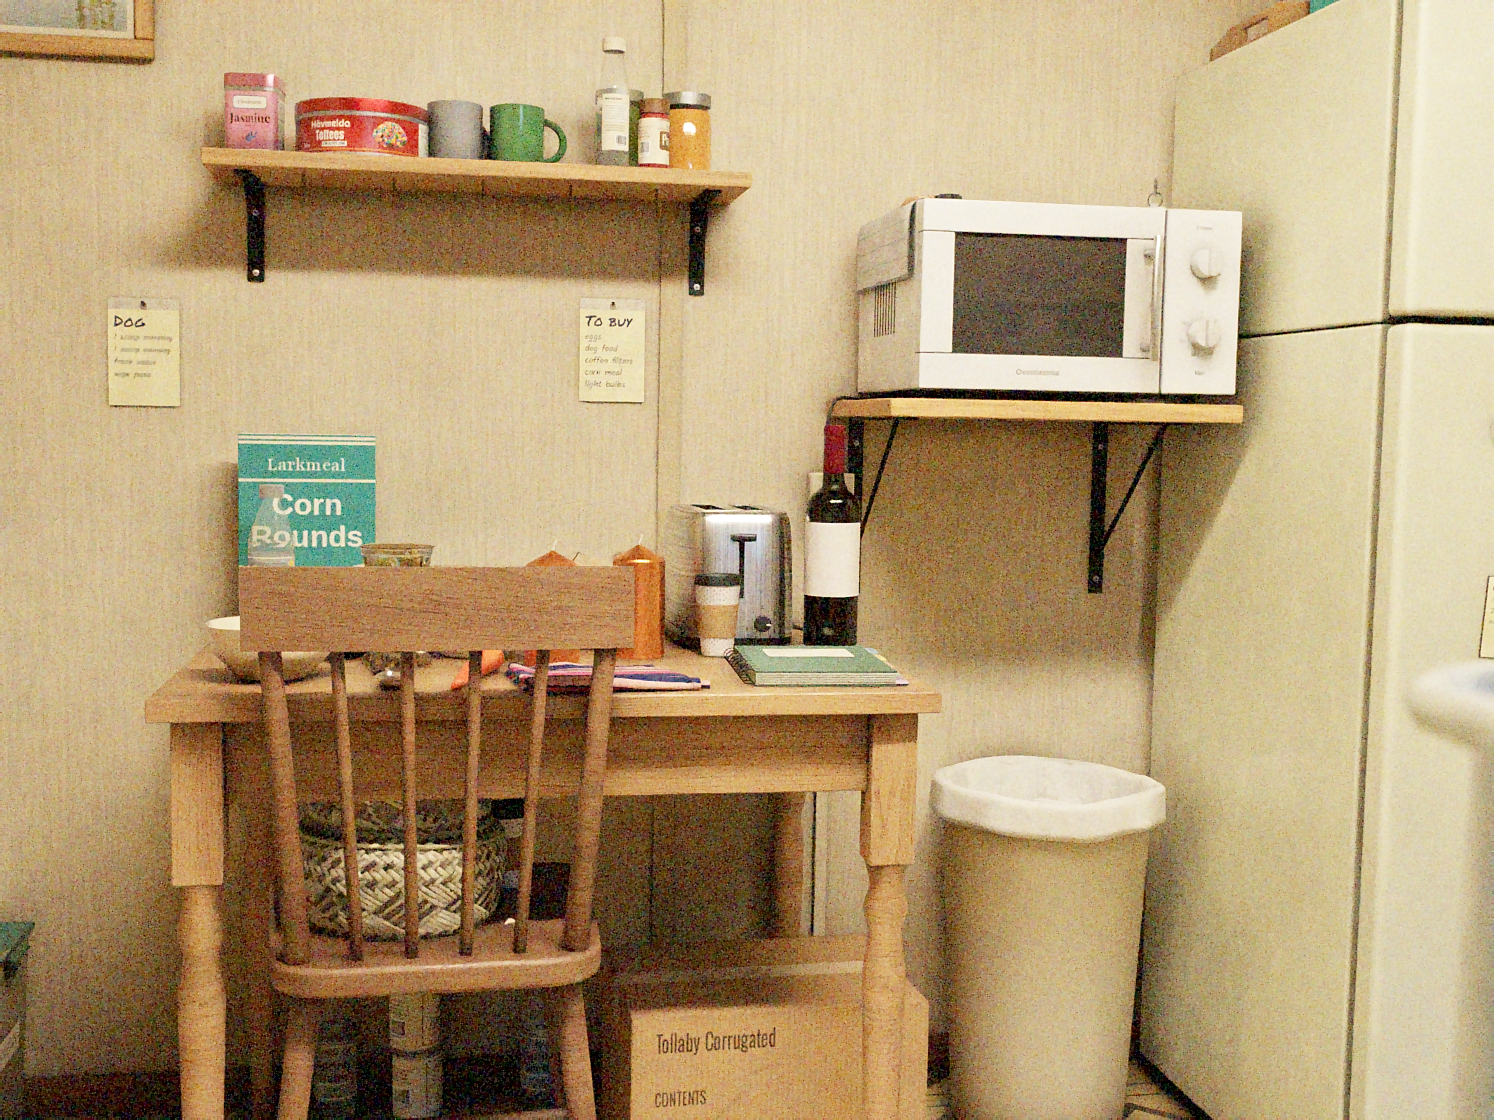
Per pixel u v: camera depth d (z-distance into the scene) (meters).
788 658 2.085
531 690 1.885
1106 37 2.661
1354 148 2.099
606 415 2.573
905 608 2.682
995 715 2.724
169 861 2.515
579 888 1.903
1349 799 2.106
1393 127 2.026
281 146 2.366
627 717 1.939
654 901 2.644
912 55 2.609
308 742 1.878
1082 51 2.656
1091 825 2.367
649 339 2.575
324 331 2.490
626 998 2.200
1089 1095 2.454
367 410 2.510
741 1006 2.178
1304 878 2.216
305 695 1.854
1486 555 2.024
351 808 1.829
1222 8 2.690
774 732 1.971
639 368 2.572
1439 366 1.993
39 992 2.498
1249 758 2.371
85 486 2.450
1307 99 2.216
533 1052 2.553
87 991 2.510
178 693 1.852
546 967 1.888
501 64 2.502
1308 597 2.208
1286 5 2.371
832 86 2.591
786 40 2.573
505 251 2.526
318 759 1.881
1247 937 2.375
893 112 2.611
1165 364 2.306
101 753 2.485
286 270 2.473
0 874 2.474
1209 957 2.494
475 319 2.527
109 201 2.423
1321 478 2.176
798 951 2.411
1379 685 2.038
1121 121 2.677
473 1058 2.614
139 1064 2.532
